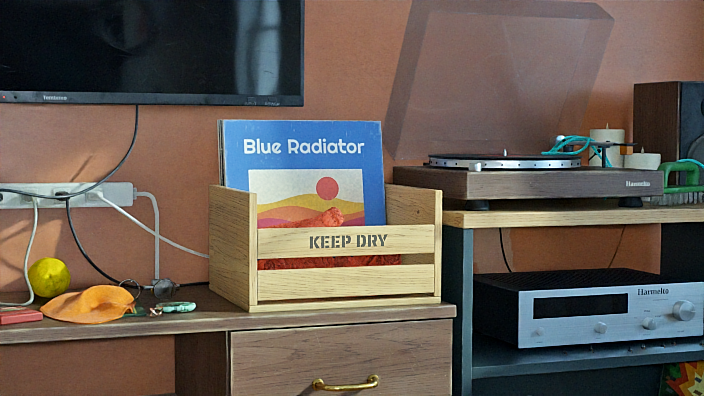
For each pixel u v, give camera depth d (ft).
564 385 8.520
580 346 7.422
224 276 6.852
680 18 8.864
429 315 6.597
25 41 6.916
